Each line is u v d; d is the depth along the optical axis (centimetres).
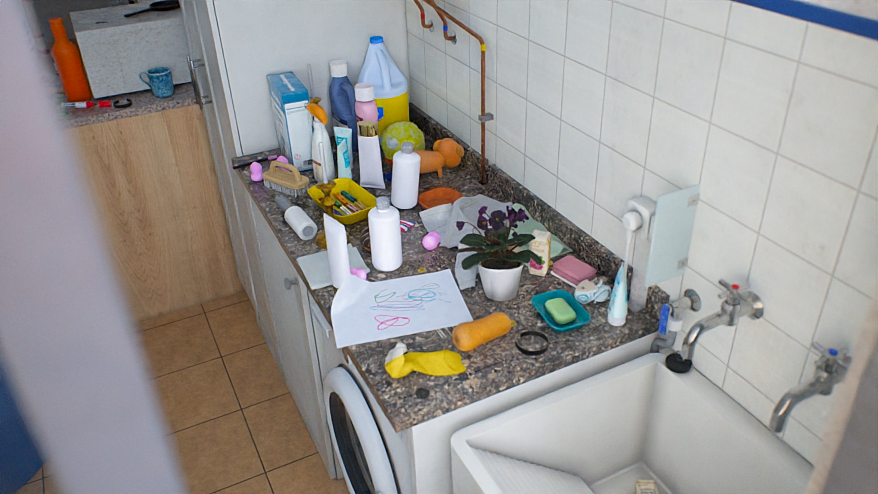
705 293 143.0
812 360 123.4
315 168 213.1
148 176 283.3
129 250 293.9
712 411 142.2
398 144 214.4
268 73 224.6
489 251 164.4
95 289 26.5
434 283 169.6
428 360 144.7
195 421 260.5
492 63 194.0
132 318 308.6
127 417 29.7
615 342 152.0
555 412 145.8
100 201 279.5
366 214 194.1
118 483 31.0
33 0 630.8
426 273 173.3
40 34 635.4
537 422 144.6
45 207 24.4
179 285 311.3
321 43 227.7
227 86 220.9
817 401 124.8
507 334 153.1
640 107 145.5
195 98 277.2
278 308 243.2
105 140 269.8
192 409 265.6
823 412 124.2
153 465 31.4
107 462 30.3
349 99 223.7
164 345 297.1
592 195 168.7
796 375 127.5
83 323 26.9
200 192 296.0
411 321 157.8
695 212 139.4
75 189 24.5
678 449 155.4
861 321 112.7
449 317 158.4
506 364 145.2
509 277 158.1
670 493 161.7
